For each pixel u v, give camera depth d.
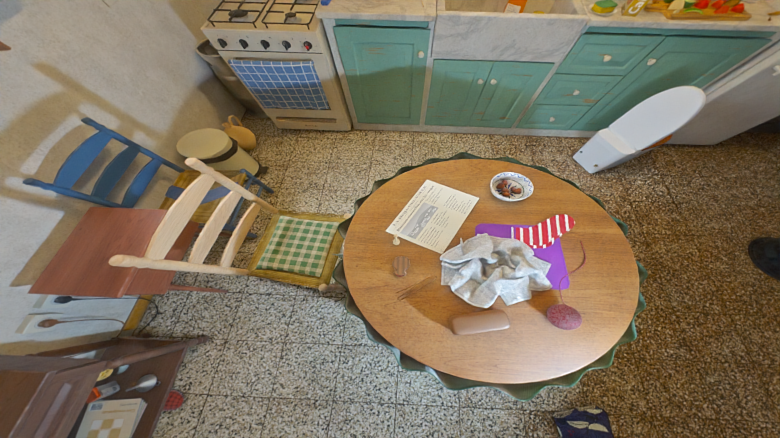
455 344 0.656
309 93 1.464
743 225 1.626
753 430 1.149
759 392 1.215
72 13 1.001
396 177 0.897
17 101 0.878
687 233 1.598
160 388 1.076
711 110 1.535
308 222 1.106
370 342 1.302
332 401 1.189
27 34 0.889
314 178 1.771
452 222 0.812
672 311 1.383
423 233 0.793
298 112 1.719
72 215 1.044
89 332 1.130
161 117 1.386
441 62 1.349
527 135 1.973
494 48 1.260
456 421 1.157
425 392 1.206
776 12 1.100
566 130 1.890
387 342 0.699
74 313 1.073
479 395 1.202
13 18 0.856
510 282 0.671
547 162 1.851
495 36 1.200
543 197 0.863
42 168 0.949
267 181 1.757
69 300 1.003
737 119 1.601
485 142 1.936
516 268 0.682
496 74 1.409
